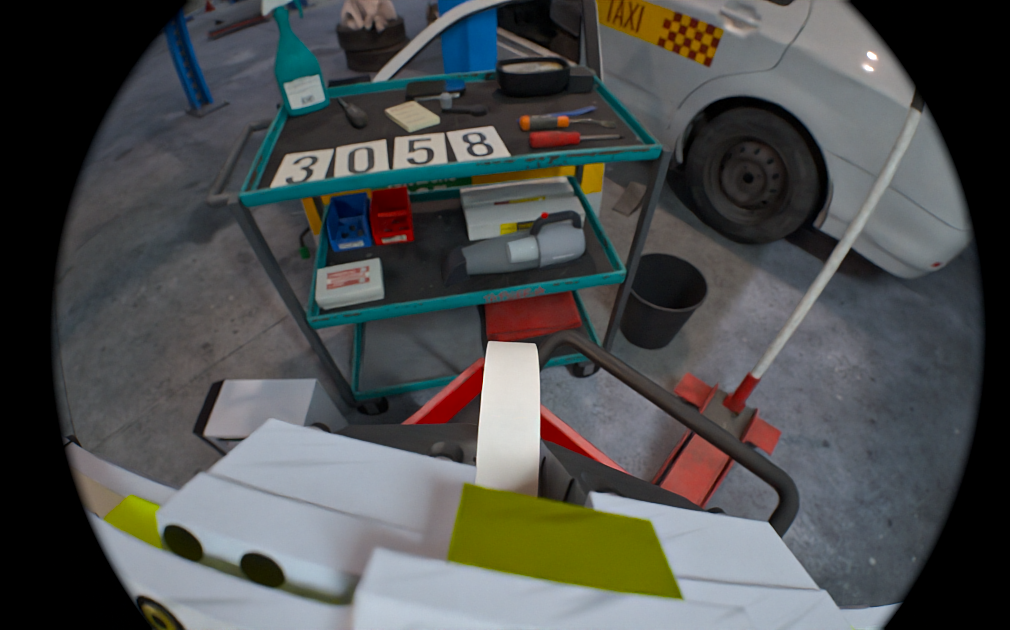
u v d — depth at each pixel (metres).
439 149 0.785
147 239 1.966
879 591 0.985
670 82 1.727
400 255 1.108
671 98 1.781
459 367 1.293
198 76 2.992
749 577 0.065
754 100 1.783
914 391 1.415
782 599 0.060
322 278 0.989
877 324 1.632
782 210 1.668
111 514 0.051
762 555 0.072
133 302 1.675
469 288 1.032
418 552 0.055
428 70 3.410
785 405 1.388
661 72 1.730
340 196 1.164
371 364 1.297
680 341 1.564
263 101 3.088
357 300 0.990
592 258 1.108
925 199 1.189
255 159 0.737
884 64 1.080
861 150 1.282
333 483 0.064
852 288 1.769
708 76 1.568
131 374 1.433
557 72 0.906
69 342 1.524
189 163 2.473
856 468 1.234
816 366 1.493
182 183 2.312
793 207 1.617
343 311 0.980
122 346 1.517
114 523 0.050
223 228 2.003
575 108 0.917
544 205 1.176
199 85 3.043
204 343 1.534
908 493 1.166
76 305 1.668
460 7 1.231
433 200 1.272
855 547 1.077
